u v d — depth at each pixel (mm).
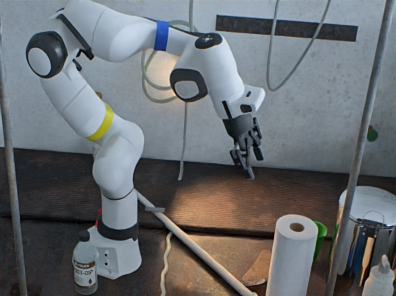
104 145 1917
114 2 2348
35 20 2390
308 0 2325
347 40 2387
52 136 2632
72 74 1861
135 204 2046
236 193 2494
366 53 2419
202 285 2115
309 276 2023
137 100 2541
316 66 2450
